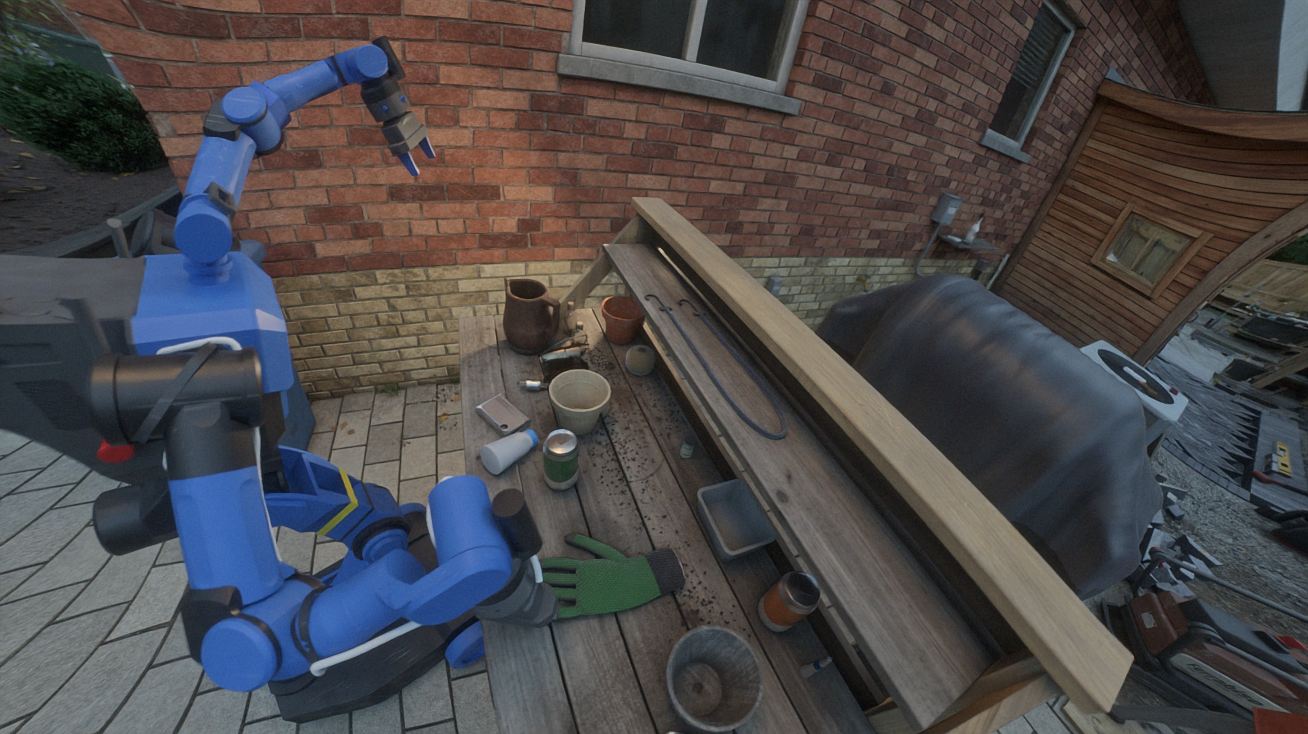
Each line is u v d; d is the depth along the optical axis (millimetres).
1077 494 906
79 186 2752
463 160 1496
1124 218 2767
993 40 2012
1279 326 6815
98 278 364
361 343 1790
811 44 1700
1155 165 2495
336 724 902
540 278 1962
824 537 486
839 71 1836
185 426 309
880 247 2829
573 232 1885
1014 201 3194
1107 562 790
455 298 1850
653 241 1149
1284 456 2962
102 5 813
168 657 900
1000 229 3375
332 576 985
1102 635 289
